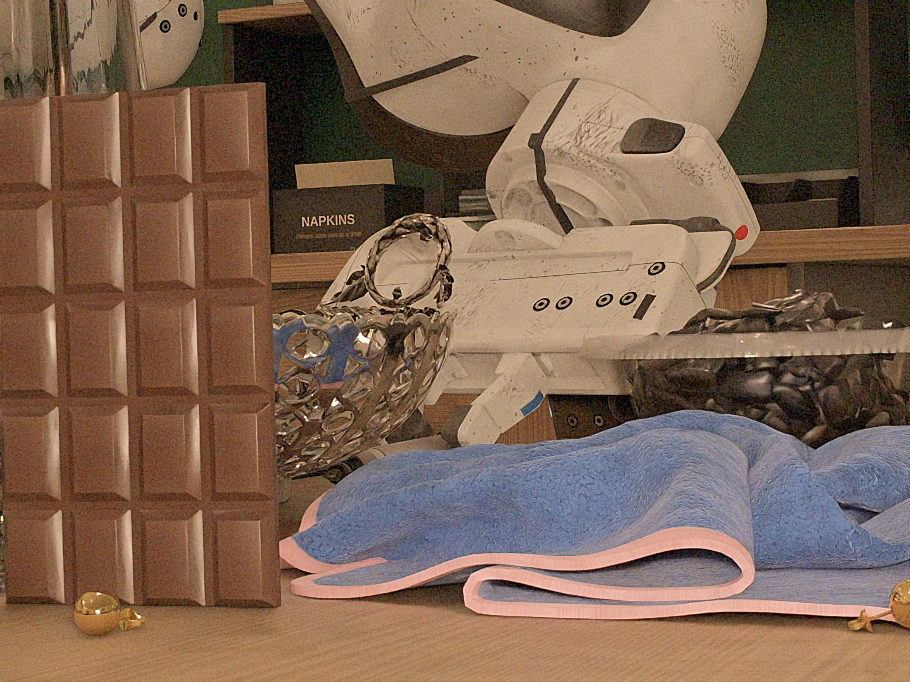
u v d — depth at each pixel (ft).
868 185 8.341
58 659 1.383
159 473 1.626
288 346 2.756
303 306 7.931
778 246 7.056
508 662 1.318
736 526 1.559
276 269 7.899
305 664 1.333
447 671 1.290
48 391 1.658
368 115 3.635
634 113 3.198
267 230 1.609
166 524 1.625
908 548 1.626
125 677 1.302
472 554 1.756
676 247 2.998
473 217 9.015
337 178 9.580
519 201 3.333
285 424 2.670
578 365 3.033
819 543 1.642
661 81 3.303
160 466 1.625
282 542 1.805
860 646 1.341
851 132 8.983
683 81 3.324
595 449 1.700
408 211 9.506
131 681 1.287
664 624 1.463
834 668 1.260
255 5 10.246
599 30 3.294
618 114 3.206
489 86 3.449
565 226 3.267
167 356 1.622
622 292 2.979
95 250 1.639
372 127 3.640
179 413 1.621
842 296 7.570
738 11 3.425
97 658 1.382
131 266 1.640
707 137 3.090
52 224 1.660
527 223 3.155
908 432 1.917
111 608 1.472
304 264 7.847
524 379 3.017
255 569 1.603
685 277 2.974
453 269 3.249
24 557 1.662
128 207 1.640
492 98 3.482
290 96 10.041
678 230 3.027
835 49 9.006
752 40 3.448
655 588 1.538
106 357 1.638
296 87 10.093
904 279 8.355
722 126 3.419
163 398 1.633
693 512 1.554
